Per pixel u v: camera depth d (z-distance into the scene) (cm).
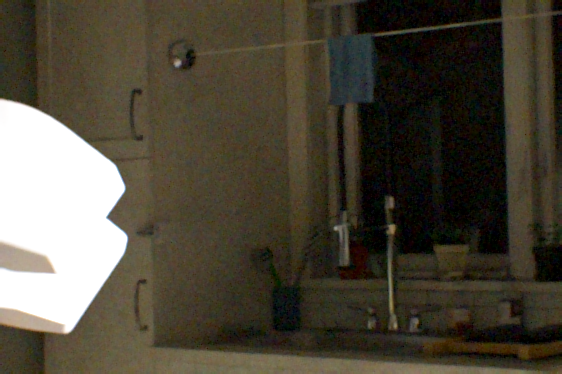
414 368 305.3
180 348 355.1
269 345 380.3
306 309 407.9
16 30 410.5
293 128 410.0
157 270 367.8
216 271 385.6
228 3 393.5
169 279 371.0
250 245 397.2
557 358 306.7
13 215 62.2
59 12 392.7
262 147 402.9
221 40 390.6
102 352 380.8
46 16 395.4
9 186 63.1
